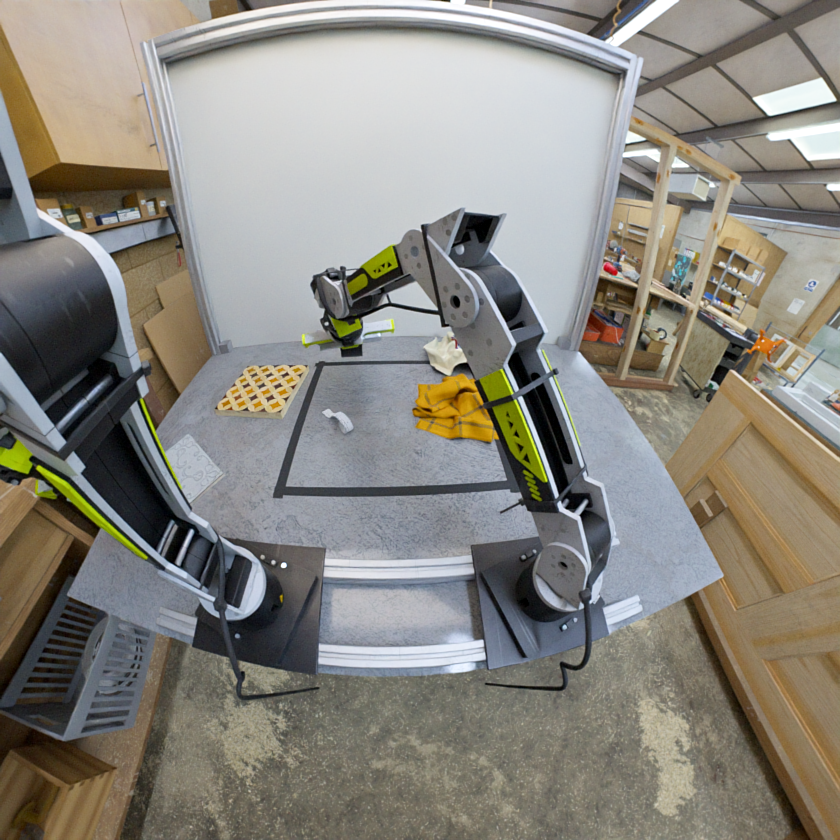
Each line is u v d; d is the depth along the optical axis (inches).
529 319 9.29
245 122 16.56
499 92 15.97
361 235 27.83
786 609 15.46
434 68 14.55
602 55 11.20
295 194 23.53
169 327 47.21
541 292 32.71
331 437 23.63
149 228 32.89
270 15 9.45
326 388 28.53
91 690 11.86
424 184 23.95
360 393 27.97
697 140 75.17
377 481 20.58
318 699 26.46
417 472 21.24
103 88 12.15
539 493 9.29
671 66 45.75
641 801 12.91
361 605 14.09
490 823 14.22
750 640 18.54
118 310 2.94
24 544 9.57
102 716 13.26
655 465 21.27
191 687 23.68
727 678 20.23
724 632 22.69
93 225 21.65
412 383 29.29
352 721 24.51
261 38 11.08
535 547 14.66
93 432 3.01
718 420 30.64
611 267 69.28
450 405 26.77
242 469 20.75
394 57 13.72
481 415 24.88
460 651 11.40
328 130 18.81
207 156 18.14
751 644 18.22
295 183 22.62
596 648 30.05
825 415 20.51
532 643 10.61
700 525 30.30
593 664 28.20
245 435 23.50
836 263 66.57
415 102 17.18
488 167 22.26
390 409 26.31
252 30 10.02
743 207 114.01
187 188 19.72
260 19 9.59
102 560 12.70
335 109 17.21
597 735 20.12
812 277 81.76
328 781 17.89
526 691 27.04
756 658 16.95
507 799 16.07
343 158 21.30
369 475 20.95
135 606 11.17
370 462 21.84
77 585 10.76
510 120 18.08
